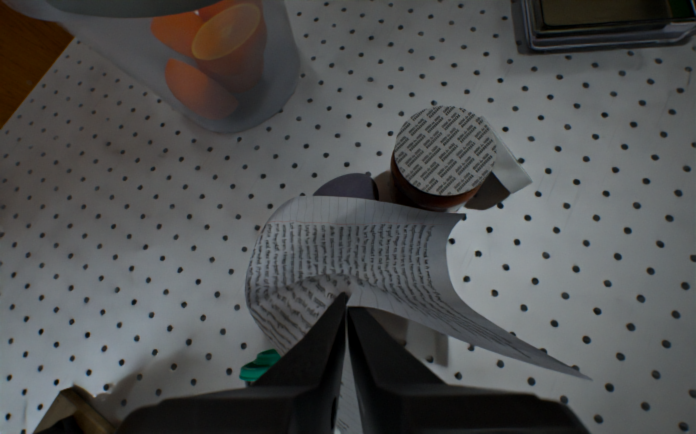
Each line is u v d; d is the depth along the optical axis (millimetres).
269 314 175
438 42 316
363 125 304
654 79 274
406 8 333
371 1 343
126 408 266
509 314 242
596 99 277
